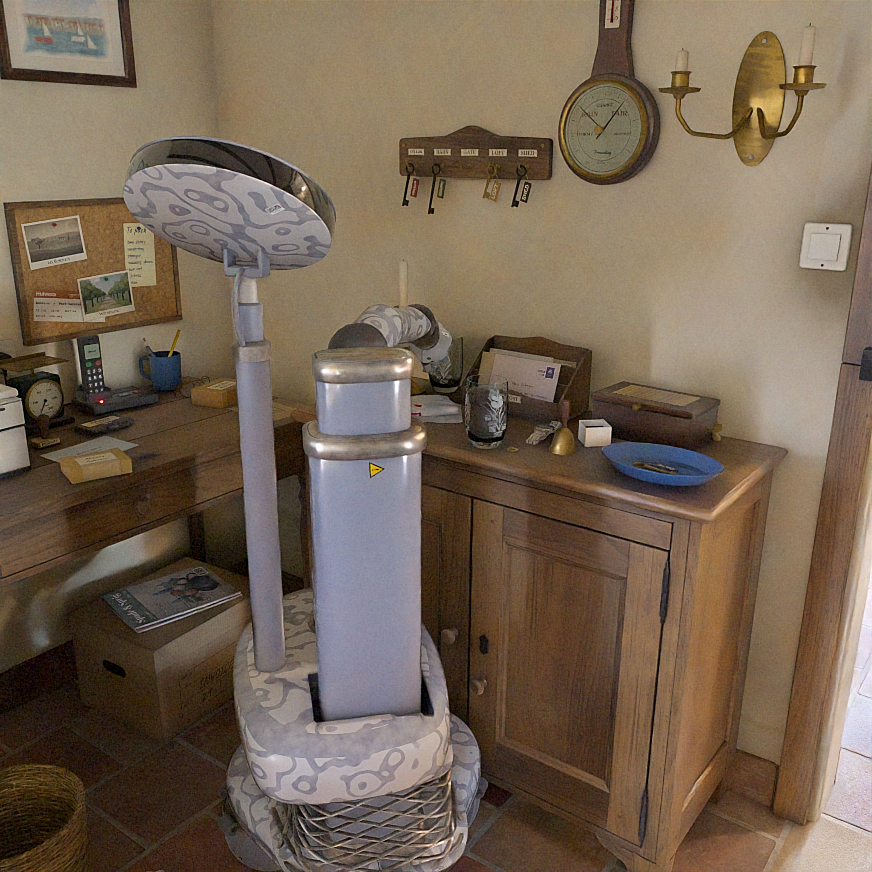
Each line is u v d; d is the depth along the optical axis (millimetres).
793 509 1744
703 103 1655
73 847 1486
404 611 1316
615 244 1829
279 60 2246
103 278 2207
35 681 2278
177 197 1133
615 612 1579
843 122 1525
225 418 2092
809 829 1865
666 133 1710
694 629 1504
